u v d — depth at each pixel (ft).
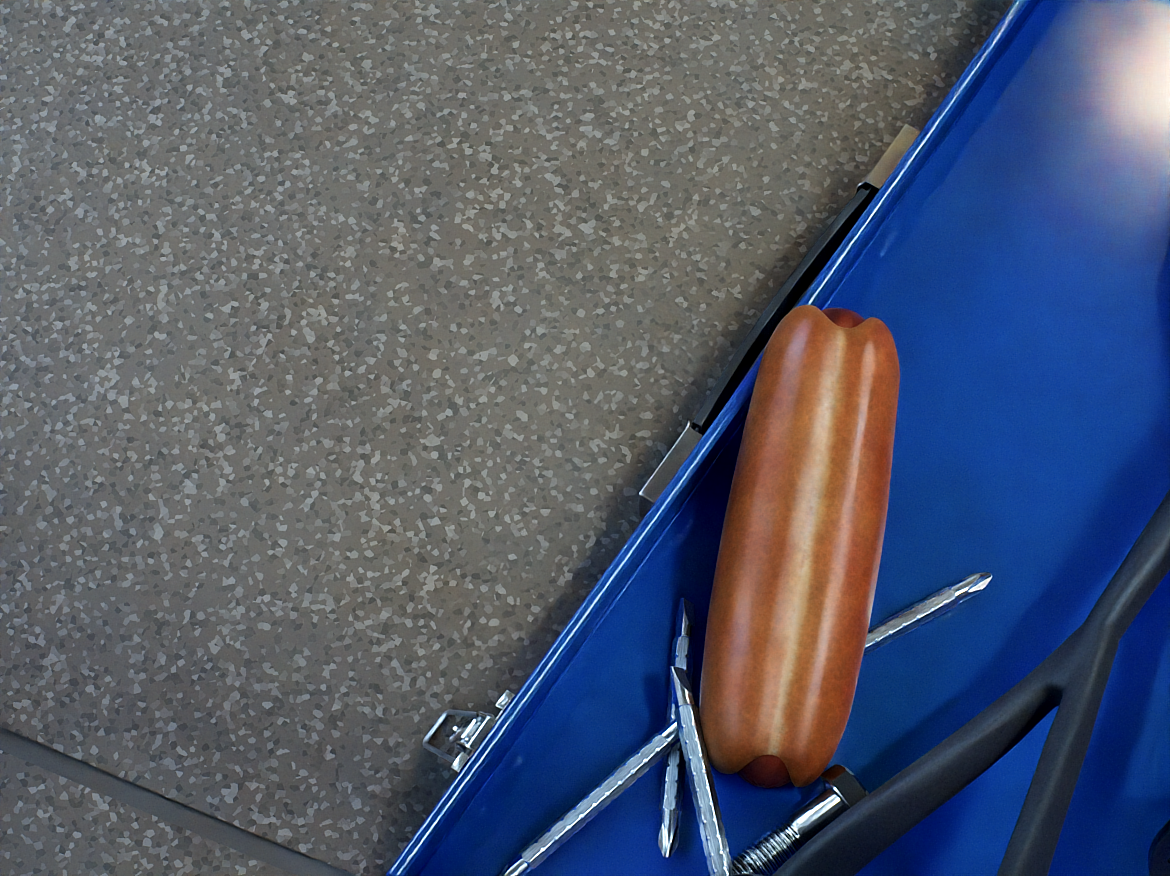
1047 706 2.277
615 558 2.382
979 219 2.654
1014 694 2.276
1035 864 2.116
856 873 2.288
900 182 2.557
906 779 2.265
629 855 2.355
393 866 2.252
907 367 2.577
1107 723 2.400
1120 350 2.580
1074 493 2.509
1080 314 2.600
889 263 2.632
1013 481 2.517
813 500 2.349
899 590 2.468
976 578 2.449
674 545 2.495
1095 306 2.604
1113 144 2.692
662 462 2.428
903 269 2.628
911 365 2.578
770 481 2.355
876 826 2.270
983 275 2.623
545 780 2.390
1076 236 2.642
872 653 2.439
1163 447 2.529
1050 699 2.274
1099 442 2.534
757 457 2.371
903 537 2.493
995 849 2.347
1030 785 2.173
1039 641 2.440
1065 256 2.631
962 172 2.680
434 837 2.333
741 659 2.323
